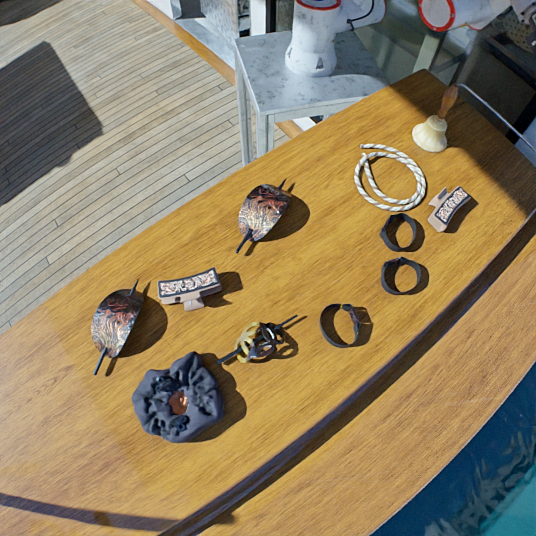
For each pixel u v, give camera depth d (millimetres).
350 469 583
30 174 1775
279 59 998
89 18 2351
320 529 543
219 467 531
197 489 517
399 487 568
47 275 1560
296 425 557
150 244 669
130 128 1872
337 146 754
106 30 2260
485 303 692
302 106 934
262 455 539
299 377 584
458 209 702
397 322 618
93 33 2256
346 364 592
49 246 1614
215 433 551
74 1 2496
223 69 2041
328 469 583
